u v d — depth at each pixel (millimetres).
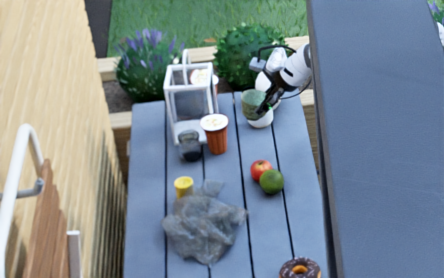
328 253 693
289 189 2729
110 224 2959
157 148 2896
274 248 2519
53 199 1784
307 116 3415
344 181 369
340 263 346
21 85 2004
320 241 2542
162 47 3420
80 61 2787
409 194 362
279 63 2504
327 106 413
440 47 456
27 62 2089
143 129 2981
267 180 2664
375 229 345
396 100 417
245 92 2627
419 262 331
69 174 2399
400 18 481
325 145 424
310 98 3414
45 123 2188
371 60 446
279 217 2625
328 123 403
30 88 2080
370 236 342
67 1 2690
